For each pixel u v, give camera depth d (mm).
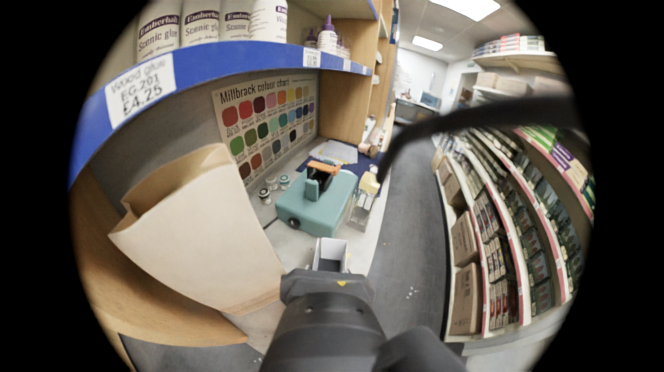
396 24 572
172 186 100
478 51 734
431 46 1797
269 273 181
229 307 179
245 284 162
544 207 234
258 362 556
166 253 67
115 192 68
